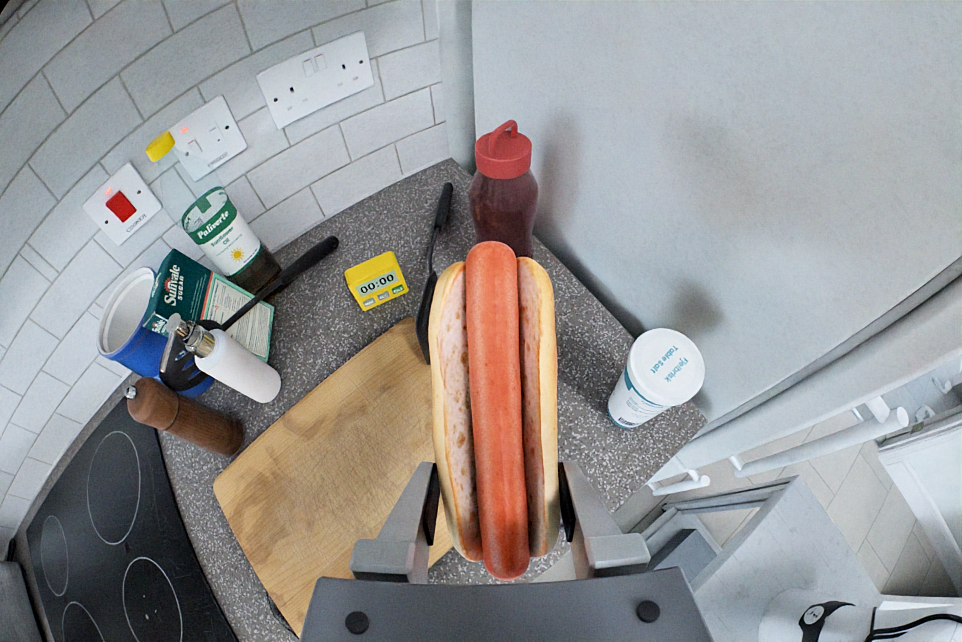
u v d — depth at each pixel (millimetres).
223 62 214
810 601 482
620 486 415
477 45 383
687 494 1326
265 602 304
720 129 247
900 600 1046
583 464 420
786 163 223
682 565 993
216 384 388
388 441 383
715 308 379
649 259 417
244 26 199
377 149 479
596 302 504
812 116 184
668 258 392
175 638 243
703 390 482
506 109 436
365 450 376
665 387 313
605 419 443
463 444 141
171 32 136
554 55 314
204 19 156
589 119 346
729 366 413
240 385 328
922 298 197
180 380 272
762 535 588
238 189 355
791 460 455
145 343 260
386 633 70
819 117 180
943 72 95
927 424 1265
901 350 224
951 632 208
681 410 459
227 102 256
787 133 207
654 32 223
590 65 293
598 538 109
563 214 496
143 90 157
